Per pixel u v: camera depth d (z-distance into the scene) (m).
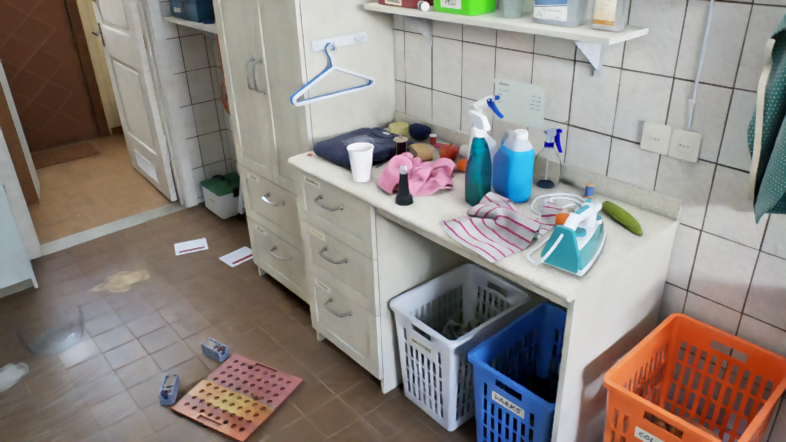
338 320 2.476
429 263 2.318
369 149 2.081
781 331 1.649
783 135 1.394
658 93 1.698
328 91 2.331
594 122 1.882
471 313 2.496
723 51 1.533
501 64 2.085
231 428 2.246
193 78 3.735
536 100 2.021
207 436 2.240
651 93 1.713
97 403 2.410
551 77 1.949
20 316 2.957
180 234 3.662
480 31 2.109
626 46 1.724
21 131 4.171
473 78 2.204
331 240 2.289
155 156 4.029
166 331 2.814
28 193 4.096
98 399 2.429
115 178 4.481
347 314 2.357
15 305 3.043
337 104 2.380
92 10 4.966
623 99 1.784
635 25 1.685
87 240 3.623
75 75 5.068
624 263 1.607
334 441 2.199
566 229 1.468
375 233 2.072
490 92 2.164
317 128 2.354
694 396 1.925
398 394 2.401
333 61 2.244
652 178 1.795
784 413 1.716
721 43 1.530
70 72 5.035
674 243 1.808
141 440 2.234
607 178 1.892
